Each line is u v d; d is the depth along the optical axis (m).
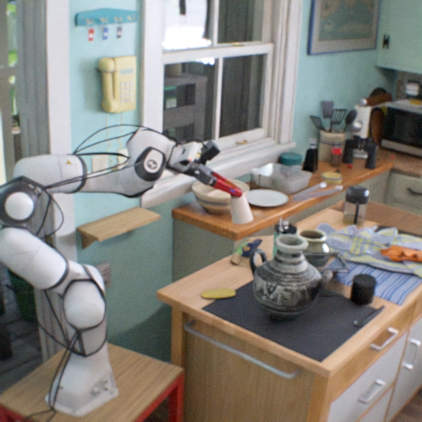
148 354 2.721
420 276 2.064
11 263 1.495
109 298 2.410
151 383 1.785
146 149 1.692
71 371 1.663
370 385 2.015
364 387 1.968
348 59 3.297
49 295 2.222
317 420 1.732
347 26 3.151
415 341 2.230
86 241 2.182
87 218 2.191
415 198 3.335
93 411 1.647
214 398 2.044
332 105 3.215
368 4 3.260
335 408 1.808
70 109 1.979
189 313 1.874
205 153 1.752
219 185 1.781
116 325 2.492
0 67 3.819
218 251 2.444
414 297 1.968
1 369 2.848
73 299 1.530
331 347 1.673
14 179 1.486
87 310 1.512
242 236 2.367
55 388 1.652
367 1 3.241
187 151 1.719
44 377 1.777
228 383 1.972
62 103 1.926
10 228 1.498
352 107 3.500
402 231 2.414
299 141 3.153
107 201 2.242
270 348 1.694
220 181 1.801
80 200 2.138
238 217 1.848
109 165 2.194
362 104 3.285
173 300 1.905
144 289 2.561
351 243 2.254
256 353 1.844
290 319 1.798
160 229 2.522
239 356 1.782
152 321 2.670
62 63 1.874
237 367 1.919
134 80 2.099
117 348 1.947
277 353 1.682
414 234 2.389
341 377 1.750
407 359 2.292
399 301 1.922
